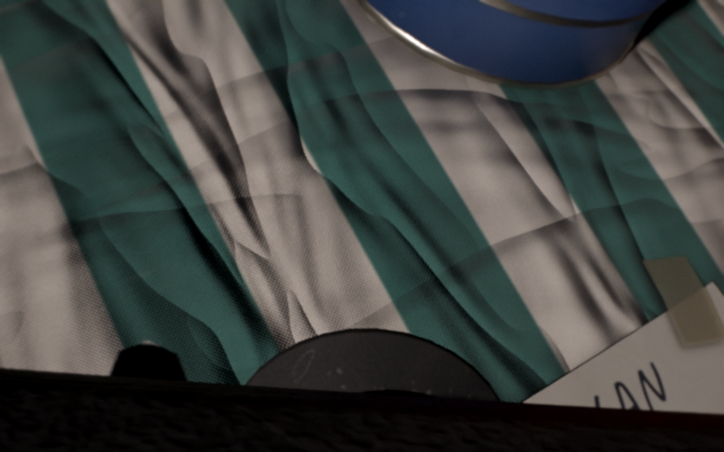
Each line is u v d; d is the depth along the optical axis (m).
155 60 0.412
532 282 0.413
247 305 0.375
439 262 0.405
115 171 0.384
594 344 0.408
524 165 0.440
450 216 0.417
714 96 0.496
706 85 0.498
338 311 0.384
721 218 0.459
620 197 0.447
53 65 0.398
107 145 0.389
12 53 0.396
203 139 0.401
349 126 0.424
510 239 0.420
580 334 0.409
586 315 0.413
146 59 0.412
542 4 0.414
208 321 0.368
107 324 0.356
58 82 0.395
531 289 0.412
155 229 0.378
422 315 0.393
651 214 0.448
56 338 0.349
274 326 0.374
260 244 0.387
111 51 0.409
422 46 0.450
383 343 0.091
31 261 0.359
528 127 0.450
